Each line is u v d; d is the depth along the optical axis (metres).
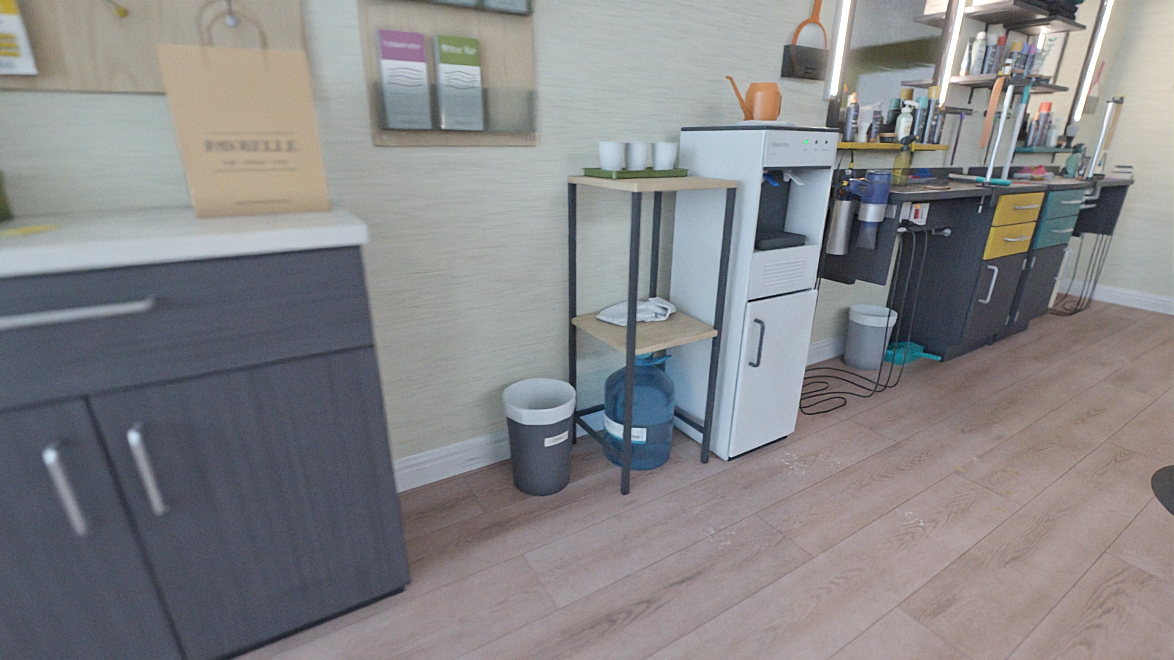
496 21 1.288
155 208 1.048
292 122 0.933
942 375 2.373
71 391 0.721
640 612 1.158
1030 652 1.063
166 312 0.752
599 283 1.712
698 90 1.683
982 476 1.643
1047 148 2.882
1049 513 1.475
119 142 1.006
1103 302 3.540
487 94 1.331
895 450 1.783
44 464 0.729
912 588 1.223
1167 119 3.169
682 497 1.539
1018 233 2.373
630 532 1.398
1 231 0.763
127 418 0.765
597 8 1.425
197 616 0.906
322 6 1.108
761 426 1.716
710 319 1.647
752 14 1.702
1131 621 1.131
